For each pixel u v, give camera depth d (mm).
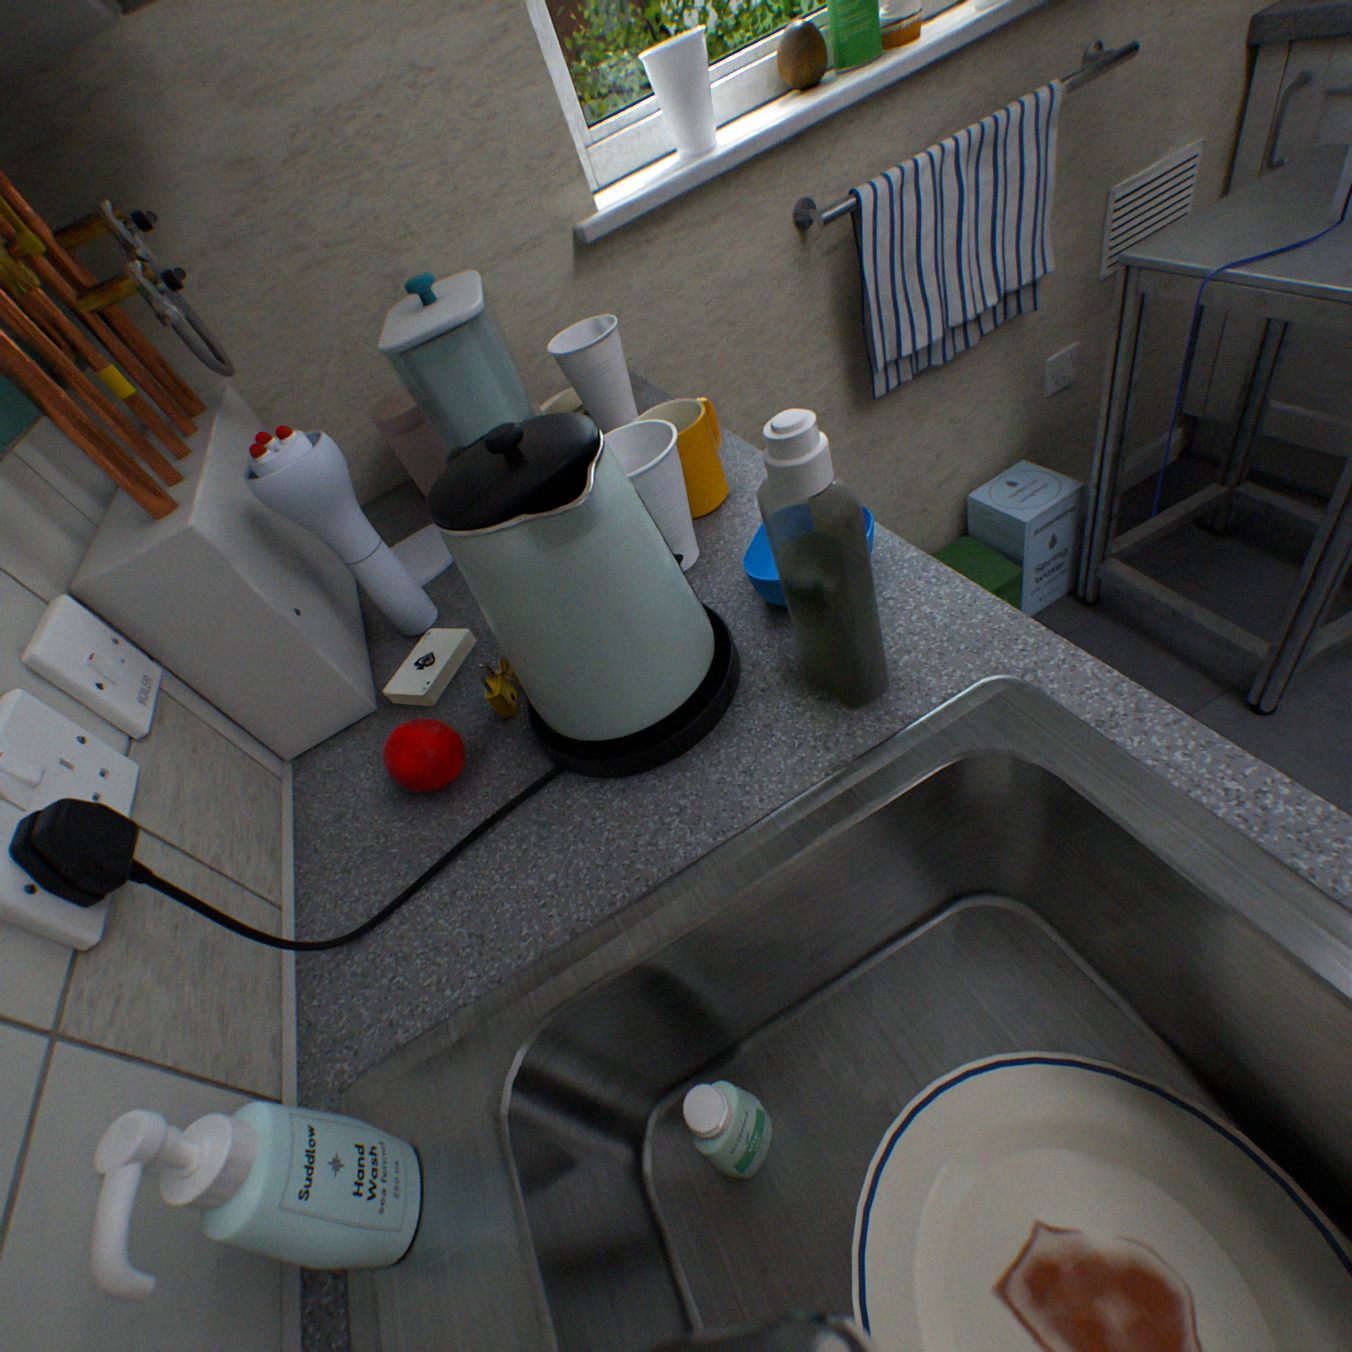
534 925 452
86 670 462
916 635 510
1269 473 1673
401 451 903
